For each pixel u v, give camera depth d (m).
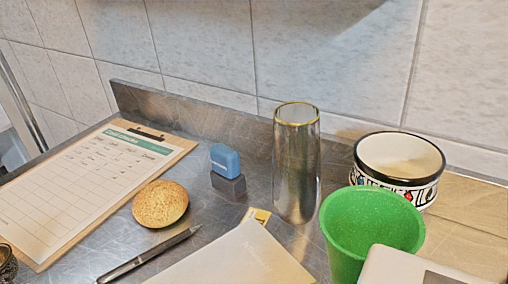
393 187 0.303
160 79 0.602
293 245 0.392
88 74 0.736
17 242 0.419
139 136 0.608
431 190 0.310
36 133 1.145
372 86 0.388
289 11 0.398
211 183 0.494
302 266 0.368
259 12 0.421
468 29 0.306
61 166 0.549
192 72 0.546
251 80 0.485
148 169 0.525
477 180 0.358
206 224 0.429
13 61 0.940
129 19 0.566
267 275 0.361
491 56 0.307
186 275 0.369
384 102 0.390
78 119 0.886
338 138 0.441
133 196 0.480
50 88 0.889
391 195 0.301
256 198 0.461
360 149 0.353
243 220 0.428
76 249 0.410
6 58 0.958
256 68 0.469
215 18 0.464
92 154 0.571
